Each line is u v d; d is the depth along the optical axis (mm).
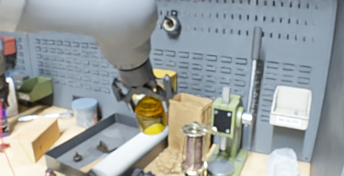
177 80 1091
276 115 820
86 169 911
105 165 870
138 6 464
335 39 770
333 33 811
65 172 892
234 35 948
